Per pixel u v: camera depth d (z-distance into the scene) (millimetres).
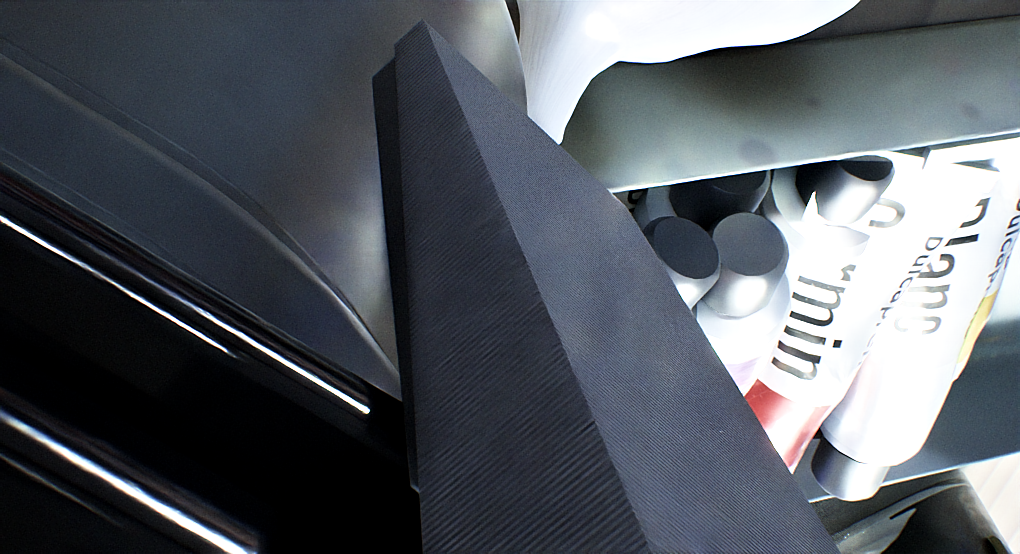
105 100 115
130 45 120
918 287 479
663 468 70
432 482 72
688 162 413
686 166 413
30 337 80
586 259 89
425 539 70
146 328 79
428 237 86
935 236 472
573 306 79
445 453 73
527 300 76
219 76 123
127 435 81
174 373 80
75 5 120
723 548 68
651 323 89
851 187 450
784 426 482
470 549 68
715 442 80
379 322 121
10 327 80
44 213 78
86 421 81
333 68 132
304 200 121
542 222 87
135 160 106
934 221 469
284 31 131
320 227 120
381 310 122
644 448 70
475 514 69
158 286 79
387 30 141
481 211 84
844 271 467
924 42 453
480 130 92
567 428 68
